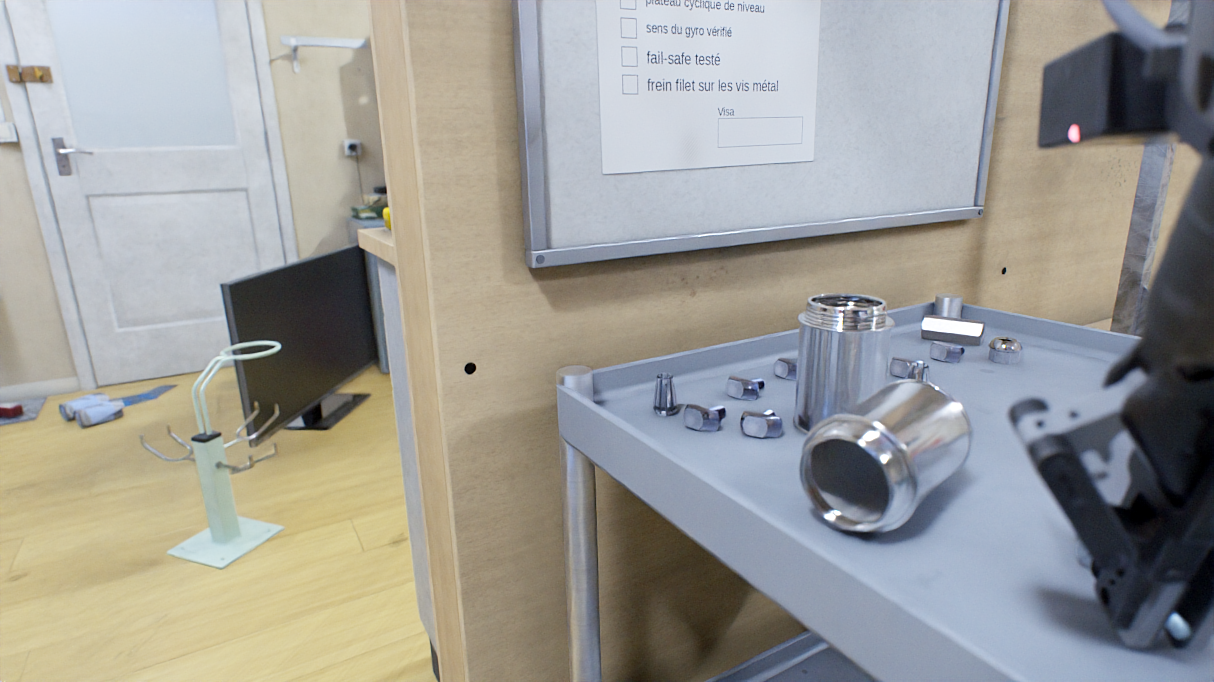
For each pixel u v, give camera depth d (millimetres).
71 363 2972
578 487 480
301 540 1807
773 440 422
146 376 3128
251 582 1634
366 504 1985
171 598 1581
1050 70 252
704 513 334
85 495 2074
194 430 2552
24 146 2722
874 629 250
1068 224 840
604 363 536
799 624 745
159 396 2923
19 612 1543
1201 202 167
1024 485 361
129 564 1717
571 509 486
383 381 3052
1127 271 709
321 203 3334
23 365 2889
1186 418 184
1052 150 785
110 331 3019
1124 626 240
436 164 435
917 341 625
